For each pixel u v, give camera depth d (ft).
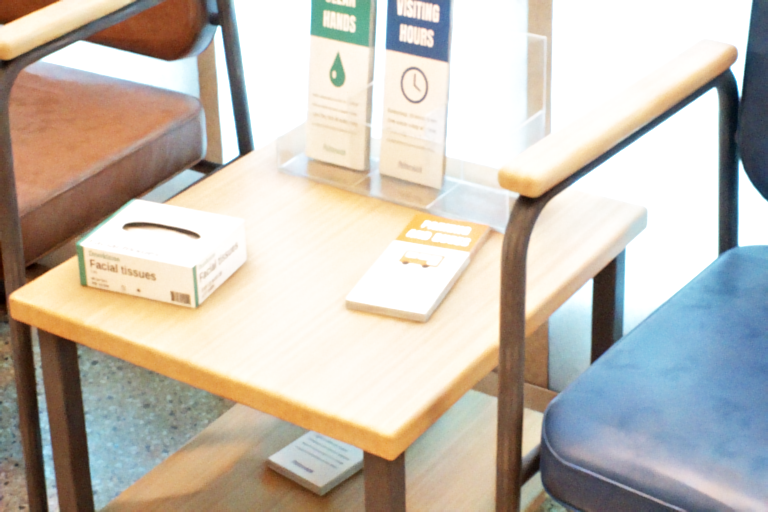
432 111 6.225
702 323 5.348
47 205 6.438
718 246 6.095
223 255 5.850
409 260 5.911
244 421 6.835
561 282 5.809
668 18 6.539
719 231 6.055
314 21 6.622
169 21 7.131
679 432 4.802
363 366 5.335
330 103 6.663
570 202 6.378
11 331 6.282
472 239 6.044
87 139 6.863
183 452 6.645
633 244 6.998
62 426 6.026
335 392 5.200
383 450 5.014
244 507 6.300
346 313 5.651
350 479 6.443
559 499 4.920
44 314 5.759
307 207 6.409
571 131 4.981
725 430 4.783
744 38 6.379
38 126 6.990
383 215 6.325
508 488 5.086
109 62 8.490
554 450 4.896
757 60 5.599
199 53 7.312
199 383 5.404
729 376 5.039
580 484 4.835
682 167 6.733
